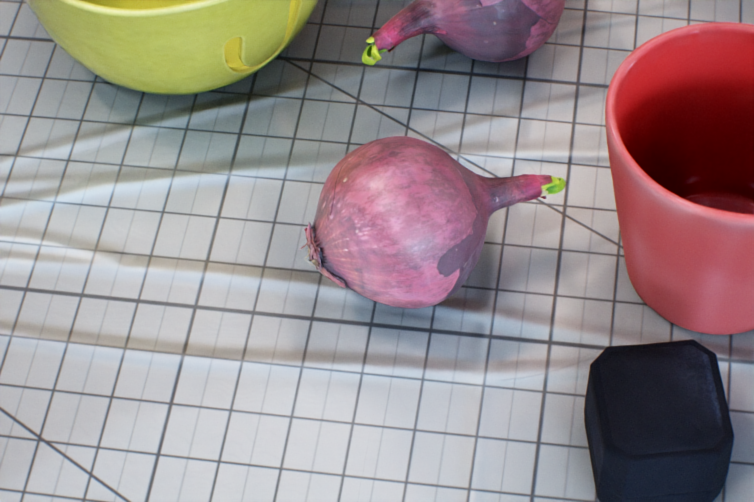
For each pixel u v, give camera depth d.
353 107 0.891
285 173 0.867
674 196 0.725
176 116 0.891
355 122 0.885
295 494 0.760
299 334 0.810
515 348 0.802
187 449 0.775
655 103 0.797
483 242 0.795
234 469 0.768
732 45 0.787
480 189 0.795
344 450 0.772
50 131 0.888
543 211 0.848
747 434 0.771
